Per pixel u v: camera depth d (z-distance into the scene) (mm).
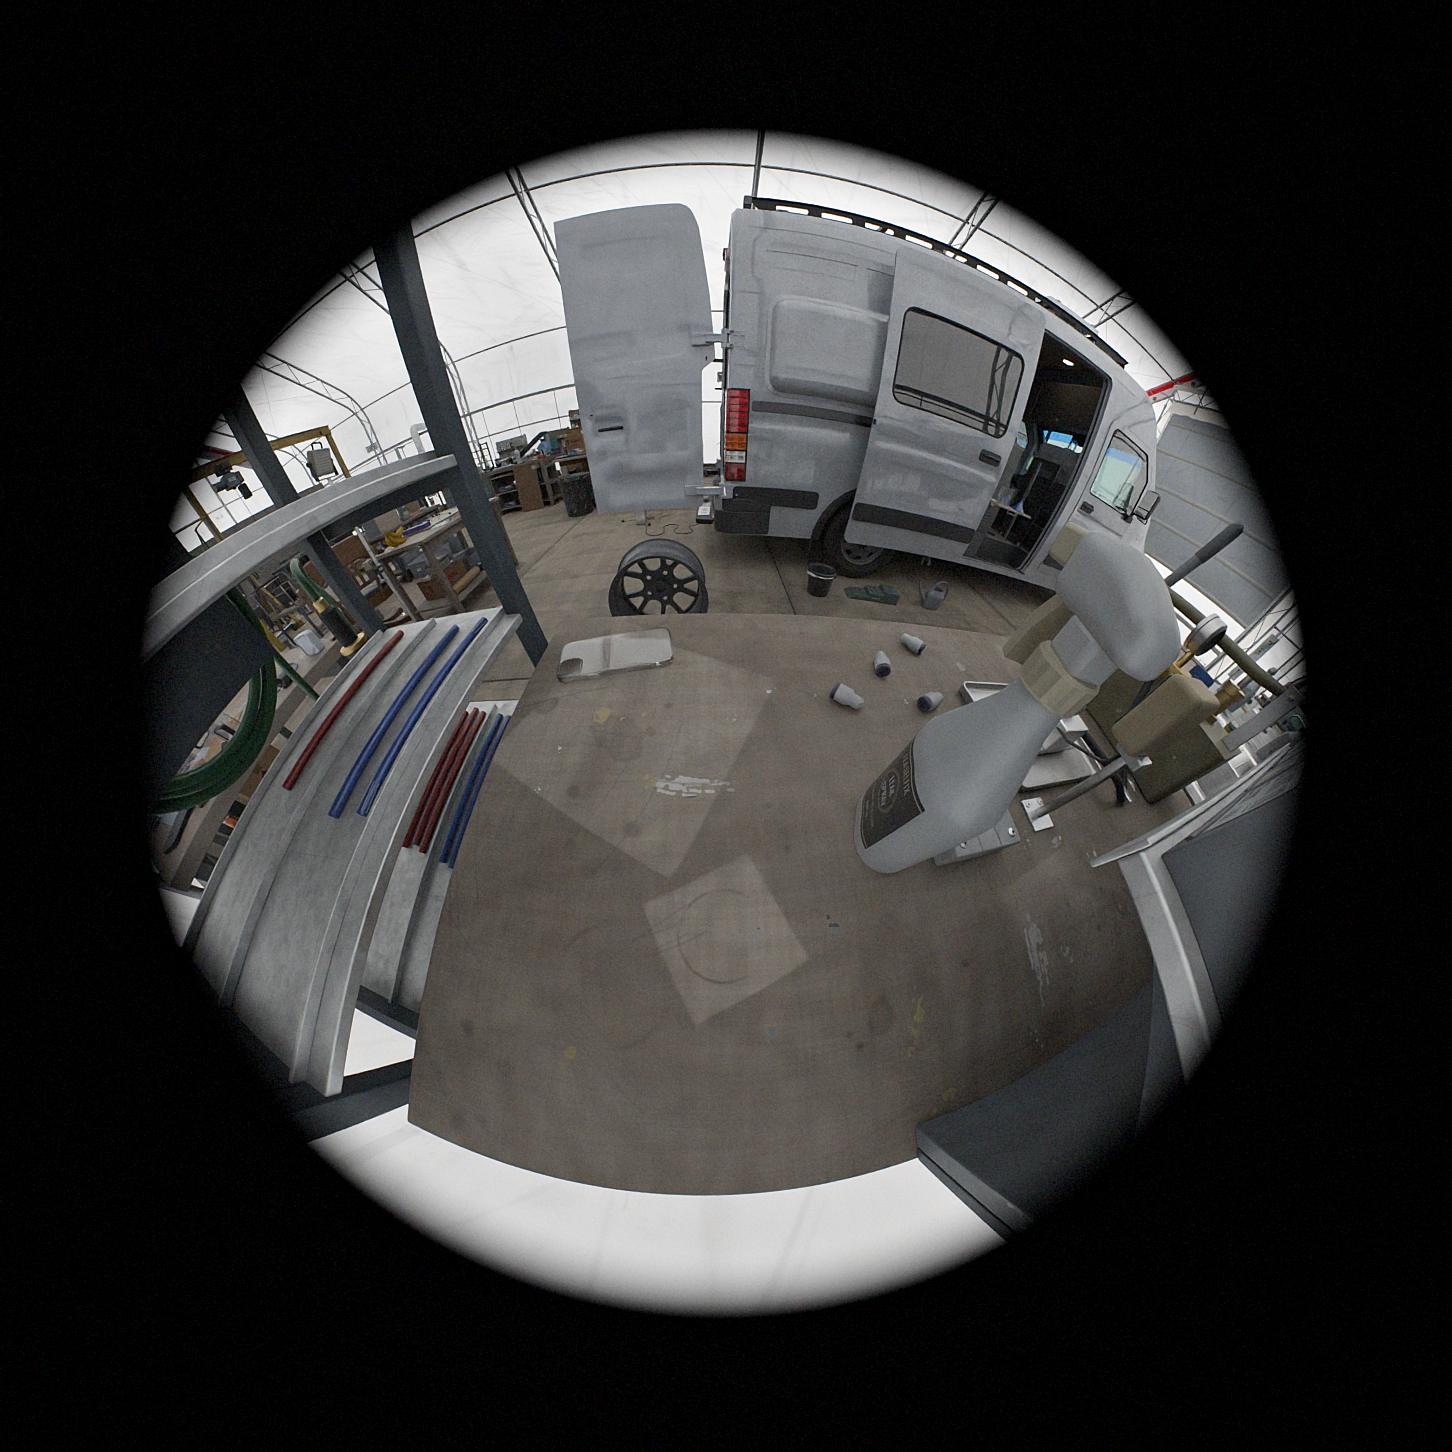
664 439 1633
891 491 1709
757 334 1096
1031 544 2252
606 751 306
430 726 247
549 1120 109
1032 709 102
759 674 380
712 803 274
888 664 371
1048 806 234
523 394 4730
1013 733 112
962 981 167
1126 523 1480
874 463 1562
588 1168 90
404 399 3815
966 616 2281
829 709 346
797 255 725
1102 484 4121
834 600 2242
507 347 3710
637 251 682
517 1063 131
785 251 712
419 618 2041
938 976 173
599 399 1370
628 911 213
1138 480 3088
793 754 307
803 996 175
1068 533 82
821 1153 101
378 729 230
